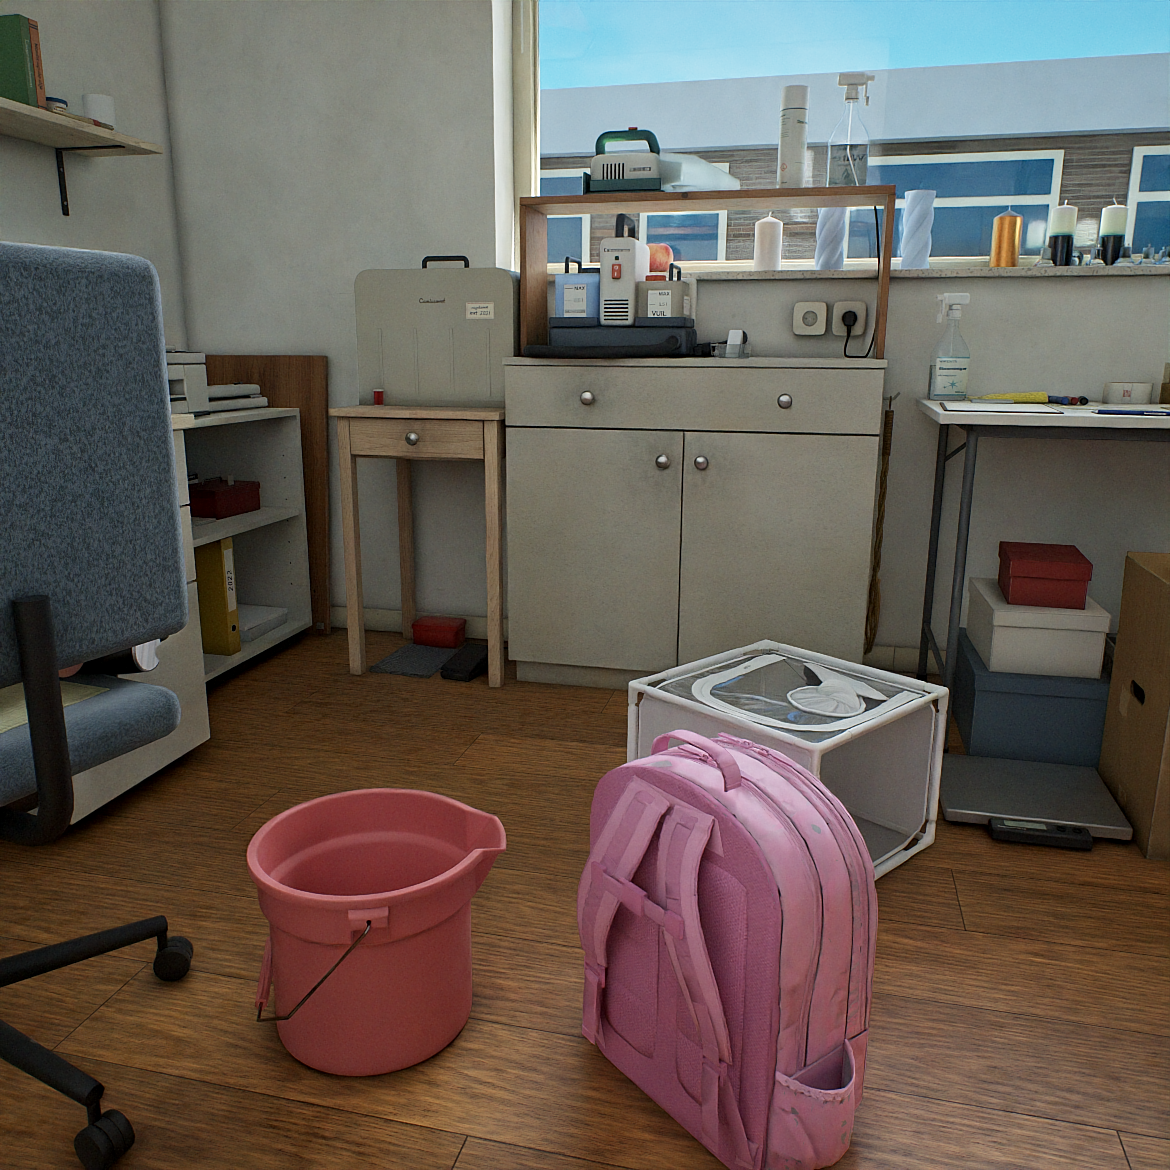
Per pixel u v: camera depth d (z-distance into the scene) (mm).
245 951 1470
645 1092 1193
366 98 2764
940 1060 1251
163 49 2875
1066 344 2478
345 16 2728
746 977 1015
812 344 2625
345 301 2914
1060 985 1399
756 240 2606
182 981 1400
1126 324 2436
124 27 2718
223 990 1381
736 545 2393
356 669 2702
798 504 2335
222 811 1911
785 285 2608
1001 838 1796
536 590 2545
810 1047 1049
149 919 1383
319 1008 1194
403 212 2812
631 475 2417
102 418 1008
